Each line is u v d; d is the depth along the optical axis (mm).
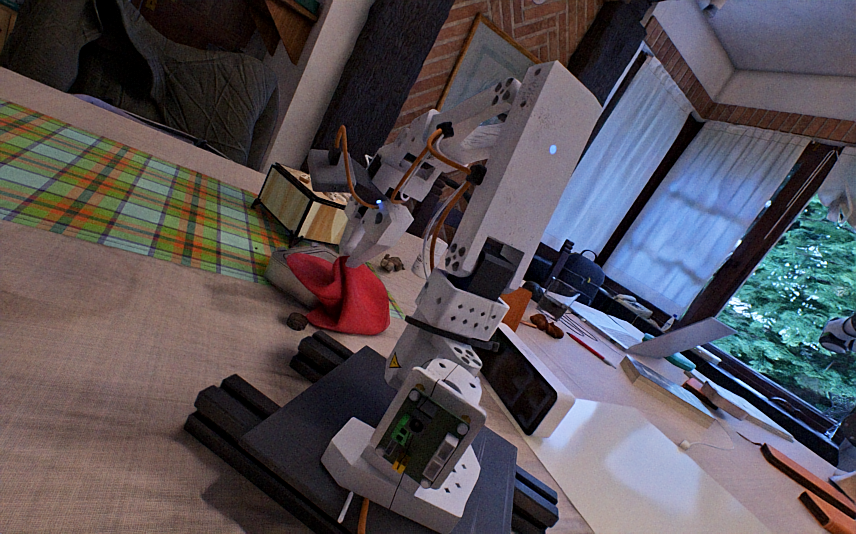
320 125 1762
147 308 312
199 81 1056
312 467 213
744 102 2550
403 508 214
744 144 2496
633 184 2764
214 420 227
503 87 263
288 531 214
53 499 175
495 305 261
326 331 417
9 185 361
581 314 1274
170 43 1024
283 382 315
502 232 249
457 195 263
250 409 242
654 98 2470
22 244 305
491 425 417
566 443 464
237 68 1077
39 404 207
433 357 277
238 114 1112
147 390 247
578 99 246
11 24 2264
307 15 1712
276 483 222
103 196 429
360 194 375
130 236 387
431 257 292
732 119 2559
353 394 286
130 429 220
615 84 2284
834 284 4815
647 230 2815
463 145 332
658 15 2187
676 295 2566
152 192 500
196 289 367
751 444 933
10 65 848
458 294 244
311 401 258
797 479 828
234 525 203
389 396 306
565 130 248
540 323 879
